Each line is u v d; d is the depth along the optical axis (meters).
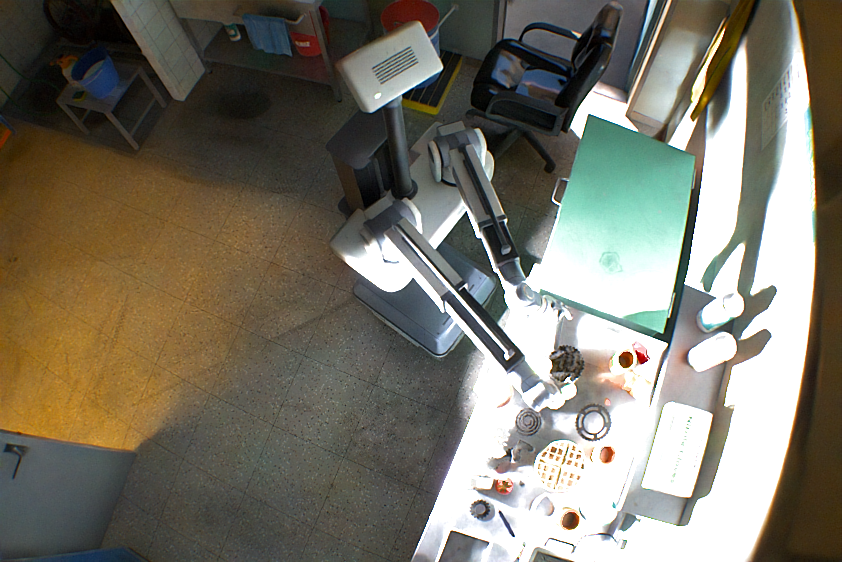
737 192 1.507
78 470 2.123
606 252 1.881
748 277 1.256
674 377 1.232
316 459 2.581
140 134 3.331
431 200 1.763
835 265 0.398
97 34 3.806
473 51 3.167
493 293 2.797
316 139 3.183
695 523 1.035
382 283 1.698
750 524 0.798
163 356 2.805
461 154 1.618
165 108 3.386
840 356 0.358
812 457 0.356
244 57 3.220
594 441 1.688
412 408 2.635
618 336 1.746
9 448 1.615
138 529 2.487
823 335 0.397
